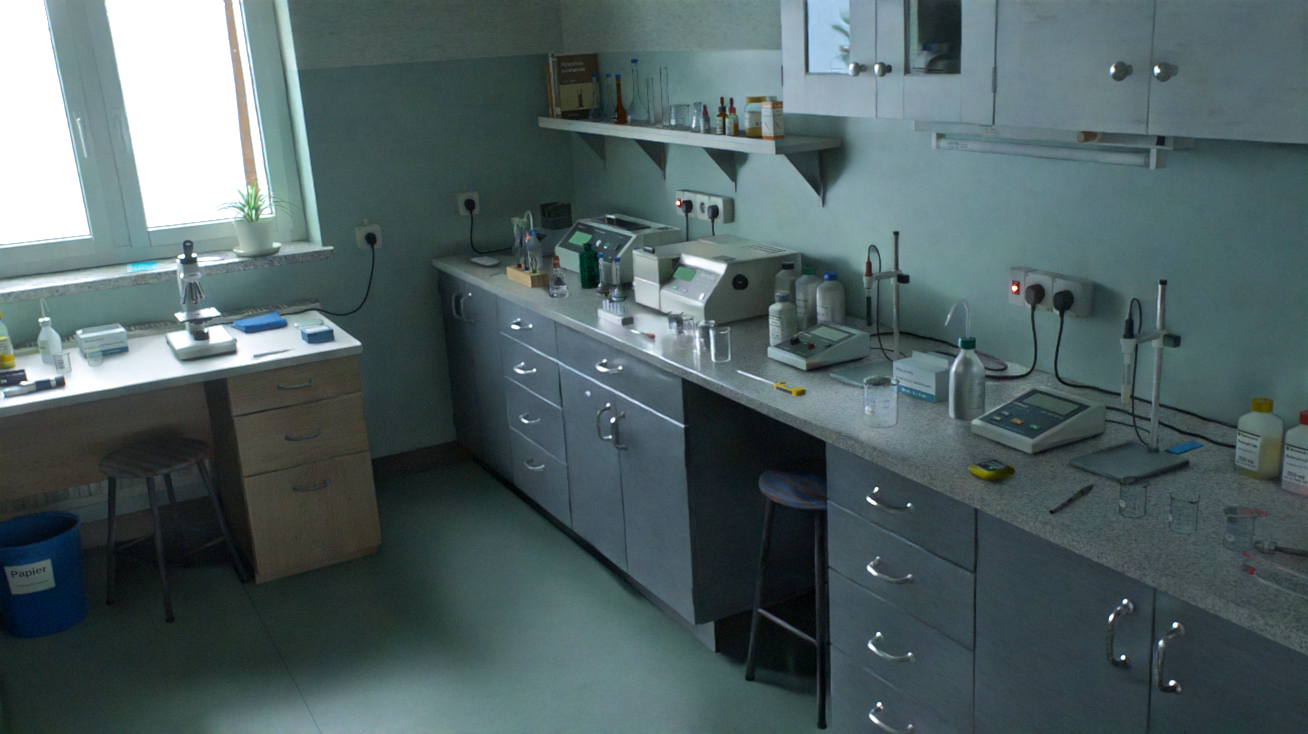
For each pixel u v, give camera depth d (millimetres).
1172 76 2096
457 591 3865
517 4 4705
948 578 2337
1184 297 2495
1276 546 1889
